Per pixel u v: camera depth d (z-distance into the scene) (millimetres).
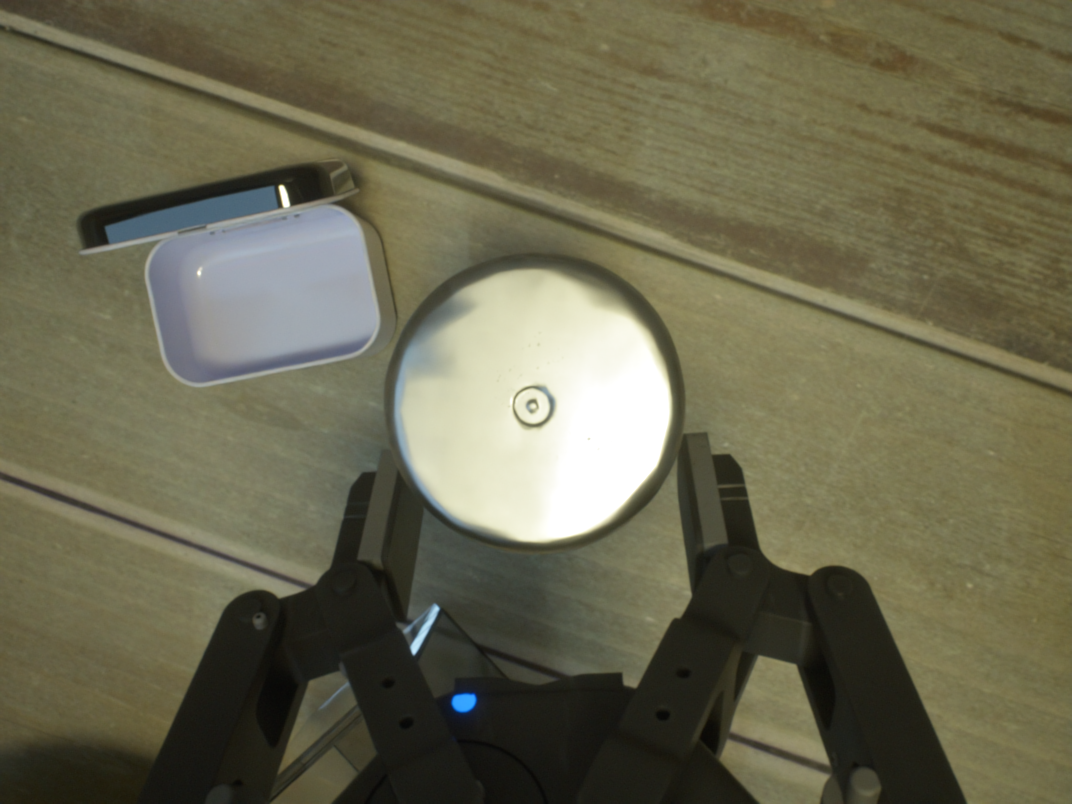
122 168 375
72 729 391
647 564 375
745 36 361
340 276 373
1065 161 358
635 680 379
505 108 367
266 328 376
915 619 372
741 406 370
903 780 144
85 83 374
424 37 366
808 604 174
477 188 369
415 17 366
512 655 380
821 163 362
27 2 373
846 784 152
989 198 360
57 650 389
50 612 388
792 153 362
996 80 357
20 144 377
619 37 363
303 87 370
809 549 372
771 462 370
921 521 369
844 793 150
